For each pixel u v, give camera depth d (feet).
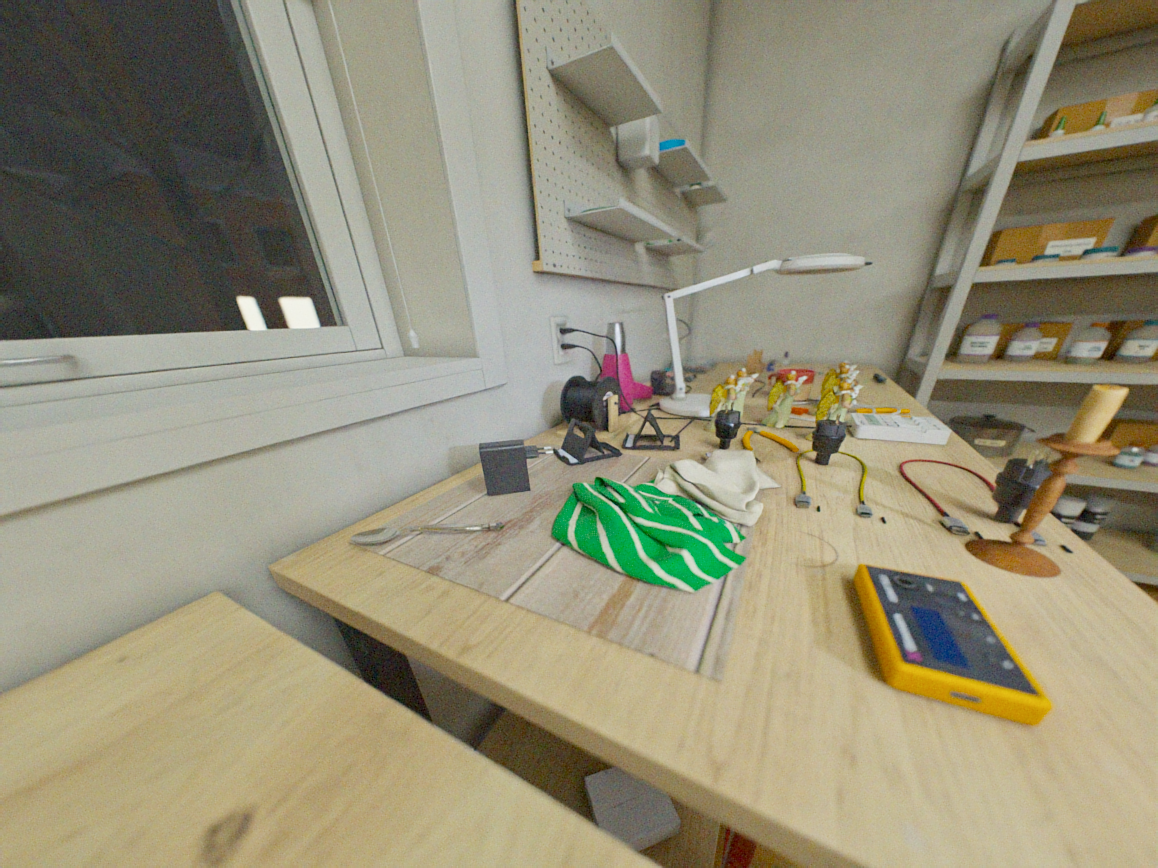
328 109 1.684
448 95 1.551
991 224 3.254
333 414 1.368
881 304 4.586
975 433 4.100
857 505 1.473
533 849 0.560
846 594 1.024
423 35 1.426
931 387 3.899
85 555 0.935
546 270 2.246
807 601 1.006
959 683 0.703
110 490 0.953
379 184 1.797
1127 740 0.663
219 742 0.724
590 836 0.571
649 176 3.309
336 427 1.386
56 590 0.905
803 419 2.597
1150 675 0.773
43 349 1.153
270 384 1.333
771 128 4.374
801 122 4.242
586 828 0.580
